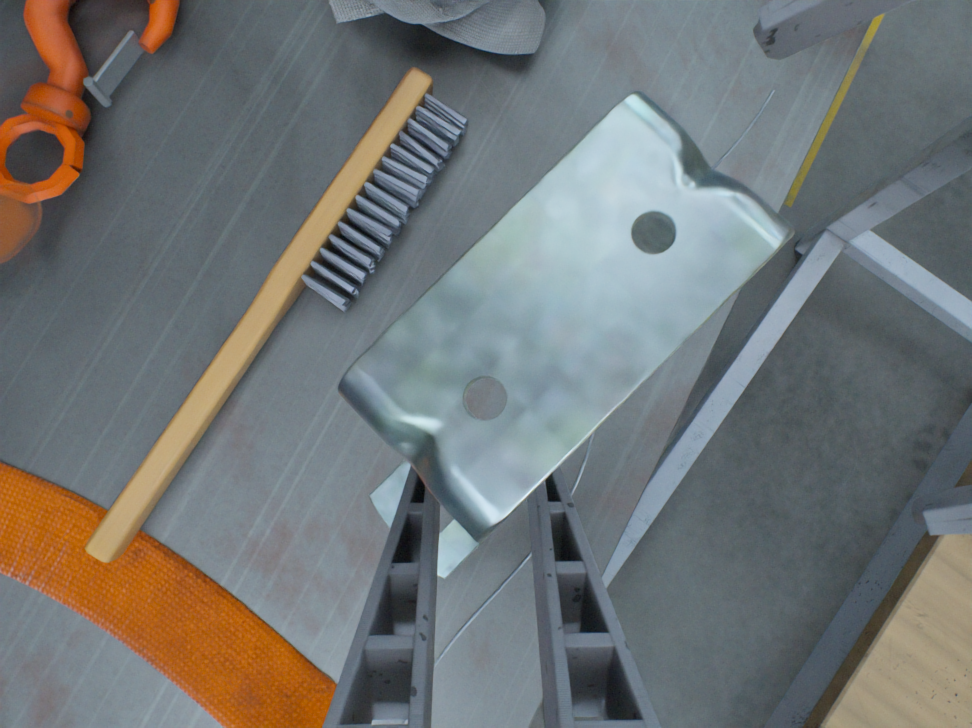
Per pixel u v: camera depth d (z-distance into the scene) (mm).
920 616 397
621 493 402
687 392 411
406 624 145
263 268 413
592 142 108
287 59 431
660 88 436
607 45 439
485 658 388
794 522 1256
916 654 394
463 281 108
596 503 401
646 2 444
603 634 127
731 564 1243
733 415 1278
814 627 1232
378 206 398
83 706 378
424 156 403
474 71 434
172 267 412
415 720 114
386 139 397
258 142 424
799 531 1254
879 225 1335
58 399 400
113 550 367
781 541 1251
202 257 413
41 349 403
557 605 132
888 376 1297
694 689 1212
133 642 382
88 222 414
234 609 386
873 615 410
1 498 391
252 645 384
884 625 397
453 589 392
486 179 425
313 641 386
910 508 451
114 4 433
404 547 150
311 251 387
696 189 106
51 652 381
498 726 383
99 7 432
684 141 109
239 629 385
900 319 1312
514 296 107
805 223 1332
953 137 883
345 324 410
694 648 1222
